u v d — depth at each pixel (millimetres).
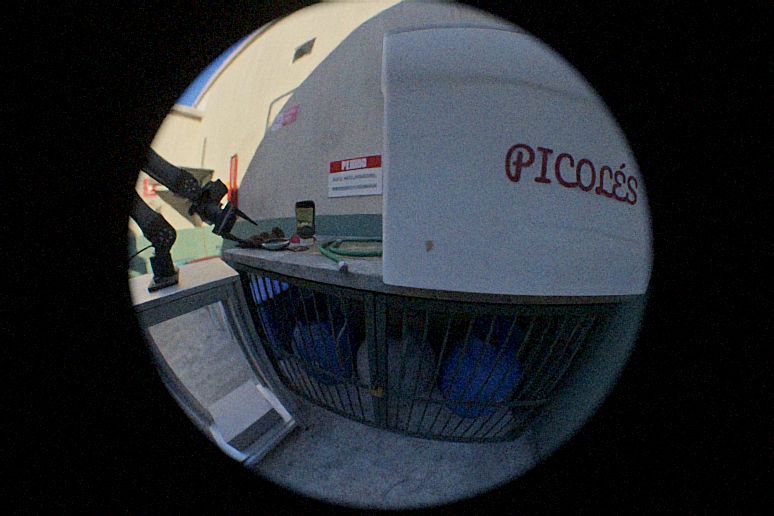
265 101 822
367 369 538
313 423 493
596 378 212
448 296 259
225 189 350
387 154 197
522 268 180
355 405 589
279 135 843
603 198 119
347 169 765
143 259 819
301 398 616
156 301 127
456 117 161
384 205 217
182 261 1226
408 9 405
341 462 335
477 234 189
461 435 377
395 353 552
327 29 556
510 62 109
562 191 142
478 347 482
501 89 132
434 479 269
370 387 360
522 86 120
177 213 1277
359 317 942
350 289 328
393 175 201
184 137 1061
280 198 932
